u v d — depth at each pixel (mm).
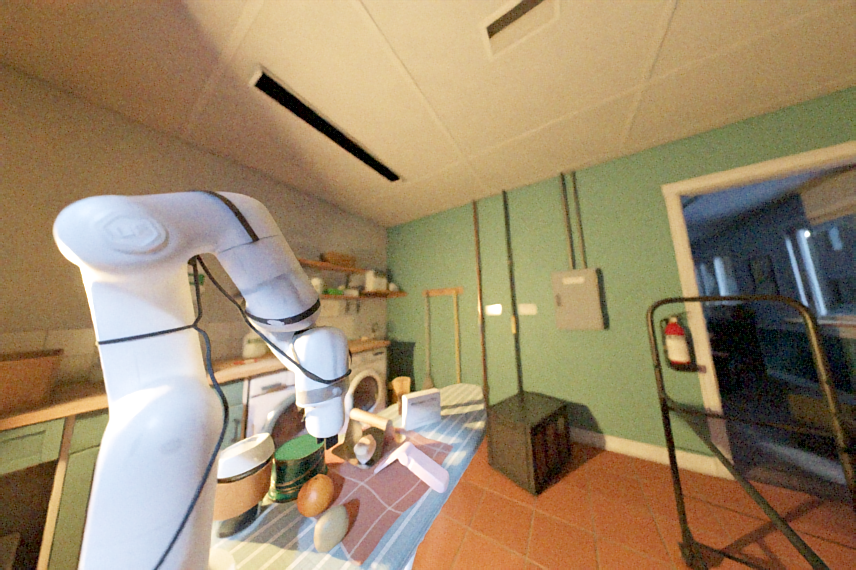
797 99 1482
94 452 914
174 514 198
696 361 1630
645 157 1912
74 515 866
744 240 3738
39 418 823
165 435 197
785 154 1515
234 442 1285
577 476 1558
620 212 1965
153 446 192
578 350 2024
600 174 2074
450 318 2760
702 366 1607
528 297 2300
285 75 1234
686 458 1603
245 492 355
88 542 177
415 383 2939
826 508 1264
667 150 1841
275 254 284
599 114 1551
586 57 1191
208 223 241
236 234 257
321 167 2020
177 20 991
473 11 993
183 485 204
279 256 288
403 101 1409
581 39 1110
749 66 1263
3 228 1090
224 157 1849
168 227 215
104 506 178
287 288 289
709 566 1005
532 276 2300
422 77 1267
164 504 194
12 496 1049
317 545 315
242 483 354
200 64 1167
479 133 1685
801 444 1777
